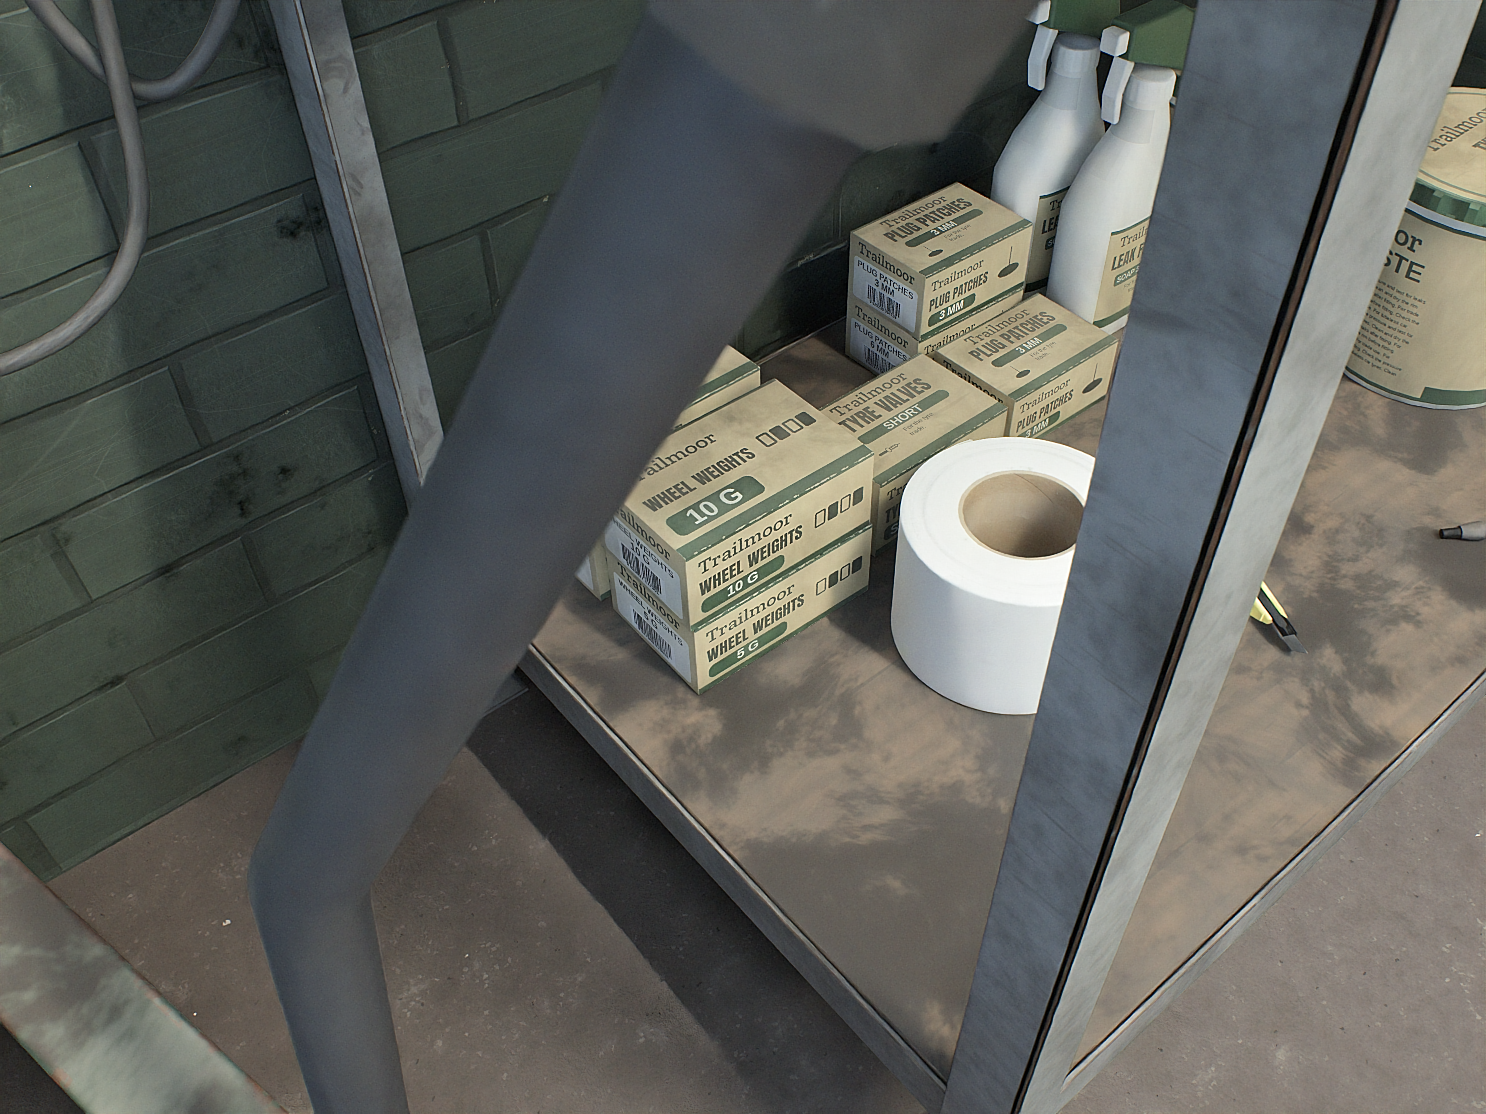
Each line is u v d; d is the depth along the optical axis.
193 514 0.869
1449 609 0.886
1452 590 0.898
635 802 1.006
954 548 0.788
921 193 1.178
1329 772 0.795
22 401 0.748
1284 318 0.277
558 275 0.128
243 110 0.737
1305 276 0.269
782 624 0.864
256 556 0.923
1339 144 0.248
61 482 0.793
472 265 0.903
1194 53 0.263
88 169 0.699
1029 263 1.105
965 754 0.811
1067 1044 0.577
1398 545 0.930
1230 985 0.888
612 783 1.019
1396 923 0.917
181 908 0.948
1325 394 0.317
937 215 1.030
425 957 0.918
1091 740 0.407
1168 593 0.347
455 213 0.870
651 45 0.110
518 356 0.136
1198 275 0.289
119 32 0.670
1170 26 0.938
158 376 0.796
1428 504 0.959
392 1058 0.310
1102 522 0.355
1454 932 0.910
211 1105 0.496
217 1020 0.887
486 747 1.046
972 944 0.721
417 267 0.874
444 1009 0.890
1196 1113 0.828
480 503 0.150
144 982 0.534
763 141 0.109
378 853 0.228
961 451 0.852
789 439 0.827
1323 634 0.873
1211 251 0.283
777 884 0.750
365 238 0.792
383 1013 0.294
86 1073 0.505
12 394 0.742
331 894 0.236
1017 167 1.057
